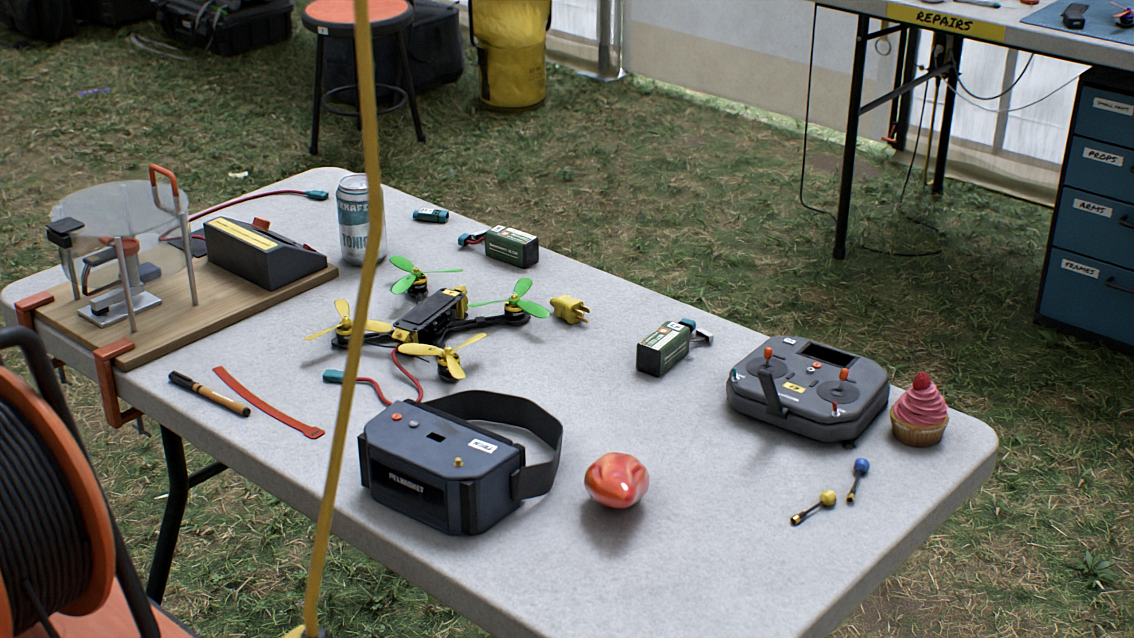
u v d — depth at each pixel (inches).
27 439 44.40
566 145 168.78
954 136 158.73
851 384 61.88
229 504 104.79
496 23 172.94
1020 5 120.29
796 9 166.81
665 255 142.08
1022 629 92.40
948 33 121.85
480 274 75.29
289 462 59.65
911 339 125.65
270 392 64.66
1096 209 120.44
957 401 117.38
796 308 131.99
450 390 64.79
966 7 119.79
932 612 93.91
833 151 166.90
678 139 170.45
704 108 178.98
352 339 39.55
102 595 46.63
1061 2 120.66
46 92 185.92
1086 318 125.01
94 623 50.65
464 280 74.66
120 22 209.53
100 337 68.09
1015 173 155.30
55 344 70.12
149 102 182.43
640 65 186.84
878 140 165.91
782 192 156.14
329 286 74.08
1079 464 109.20
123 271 66.81
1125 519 102.95
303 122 174.65
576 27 192.18
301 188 85.63
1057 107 149.09
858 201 152.79
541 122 174.23
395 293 70.58
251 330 69.87
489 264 76.35
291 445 60.79
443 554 54.11
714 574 53.02
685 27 179.22
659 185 157.96
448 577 53.08
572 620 50.74
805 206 150.27
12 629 43.22
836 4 125.72
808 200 154.18
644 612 51.11
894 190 156.57
